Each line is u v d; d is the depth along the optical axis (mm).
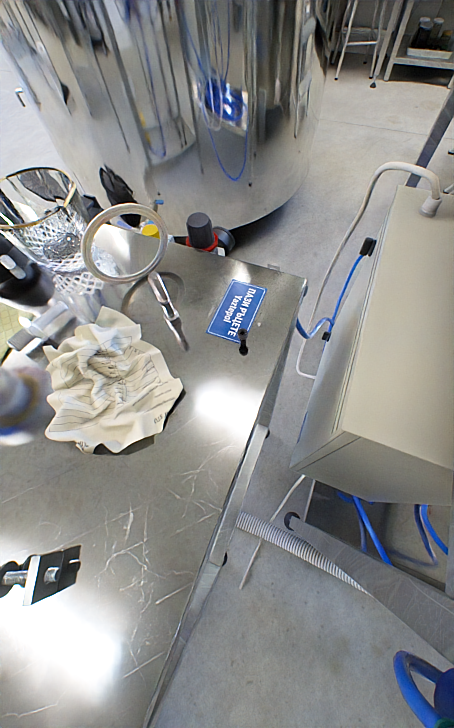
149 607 199
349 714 745
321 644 807
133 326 294
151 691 181
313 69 998
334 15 967
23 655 191
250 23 766
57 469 243
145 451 247
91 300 323
